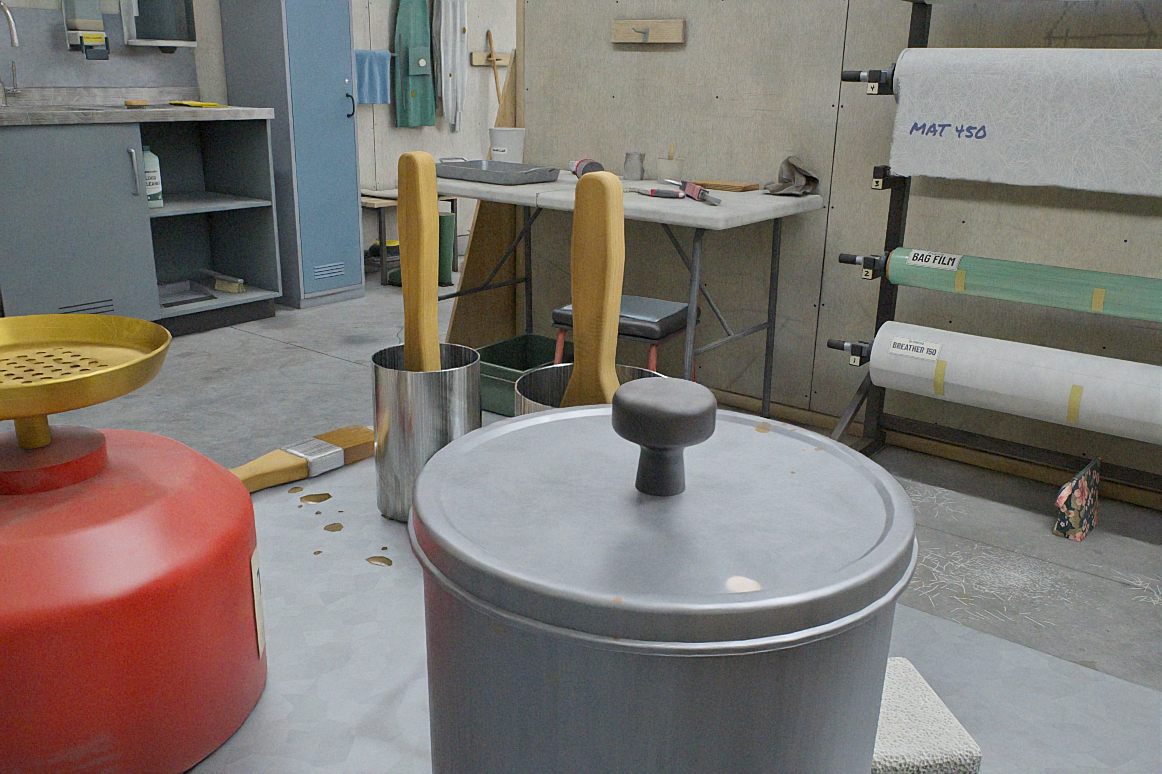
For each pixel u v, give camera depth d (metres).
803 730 0.243
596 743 0.237
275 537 0.594
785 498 0.283
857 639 0.246
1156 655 1.941
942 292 2.819
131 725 0.370
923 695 0.412
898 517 0.268
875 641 0.255
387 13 5.133
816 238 3.017
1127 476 2.522
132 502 0.383
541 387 0.549
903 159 2.386
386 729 0.424
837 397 3.095
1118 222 2.506
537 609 0.230
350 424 3.092
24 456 0.390
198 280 4.534
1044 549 2.372
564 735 0.240
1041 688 0.464
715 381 3.360
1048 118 2.171
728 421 0.345
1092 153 2.134
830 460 0.312
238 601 0.410
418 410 0.592
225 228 4.468
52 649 0.346
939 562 2.295
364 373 3.611
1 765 0.352
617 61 3.309
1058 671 0.478
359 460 0.714
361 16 5.008
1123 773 0.408
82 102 3.987
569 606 0.226
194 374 3.553
